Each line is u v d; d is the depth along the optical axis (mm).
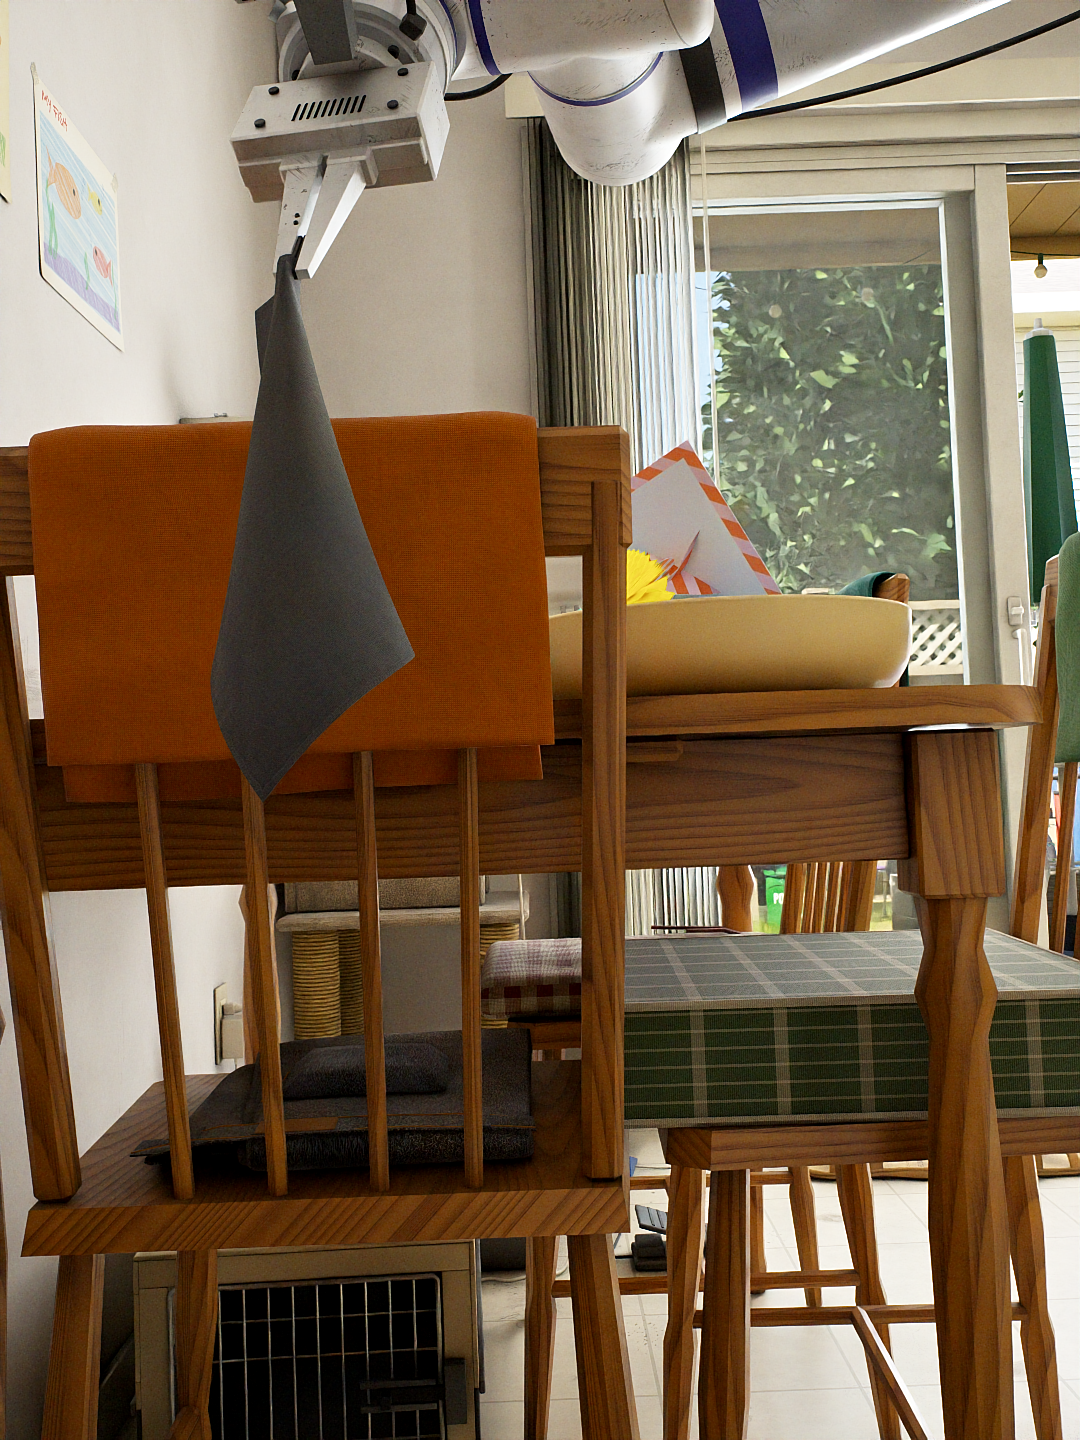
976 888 865
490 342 2870
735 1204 964
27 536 780
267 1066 817
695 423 2765
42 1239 812
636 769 887
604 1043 816
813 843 885
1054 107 2889
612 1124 821
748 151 2906
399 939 2805
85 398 1527
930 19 910
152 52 1875
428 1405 1250
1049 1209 2105
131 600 765
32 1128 818
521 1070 1058
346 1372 1590
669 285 2769
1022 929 1298
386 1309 1726
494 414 773
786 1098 951
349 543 614
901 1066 949
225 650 624
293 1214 815
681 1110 953
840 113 2898
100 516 766
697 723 828
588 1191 817
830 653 913
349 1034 2635
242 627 612
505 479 770
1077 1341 1621
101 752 760
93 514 766
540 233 2870
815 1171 2297
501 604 763
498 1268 1924
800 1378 1548
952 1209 863
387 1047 1071
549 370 2817
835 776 887
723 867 1837
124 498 767
